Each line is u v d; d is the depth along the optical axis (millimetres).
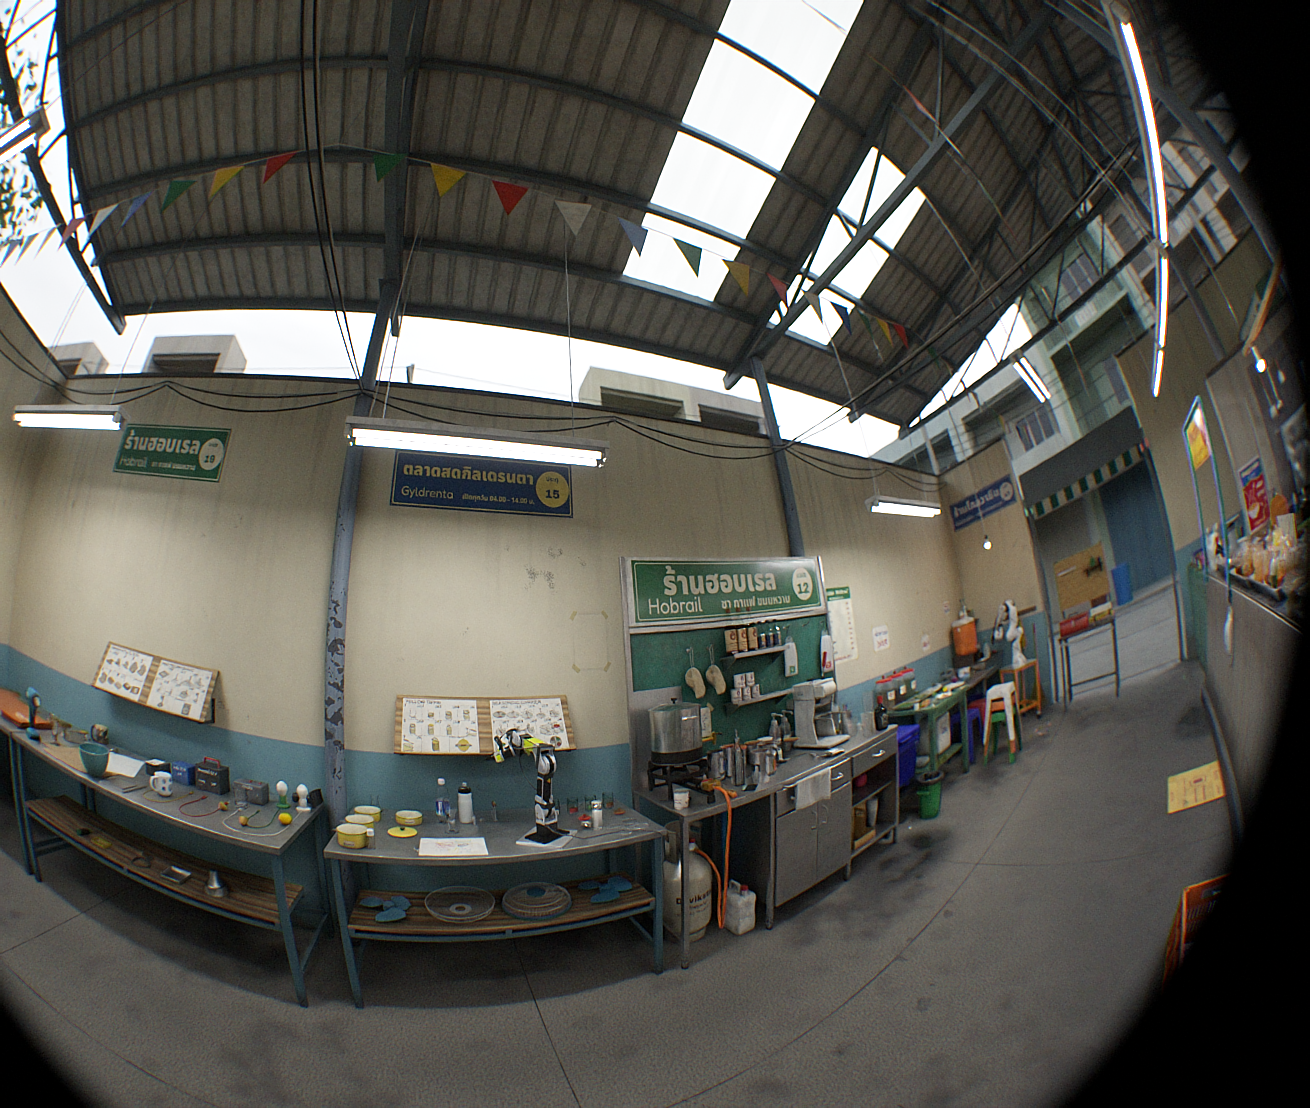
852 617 3322
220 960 815
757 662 2723
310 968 1078
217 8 1073
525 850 1485
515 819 1887
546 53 2037
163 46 1032
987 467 3940
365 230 2860
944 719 2666
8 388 1035
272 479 2275
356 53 1759
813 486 3682
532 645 2467
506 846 1523
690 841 1834
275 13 1314
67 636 1332
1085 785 976
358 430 1669
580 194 2904
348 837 1285
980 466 4053
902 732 2458
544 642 2495
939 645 3672
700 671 2579
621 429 3189
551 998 1215
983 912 794
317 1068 499
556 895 1604
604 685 2509
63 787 933
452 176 1319
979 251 2901
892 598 3597
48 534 1426
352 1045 690
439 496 2598
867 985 814
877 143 2349
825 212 2873
